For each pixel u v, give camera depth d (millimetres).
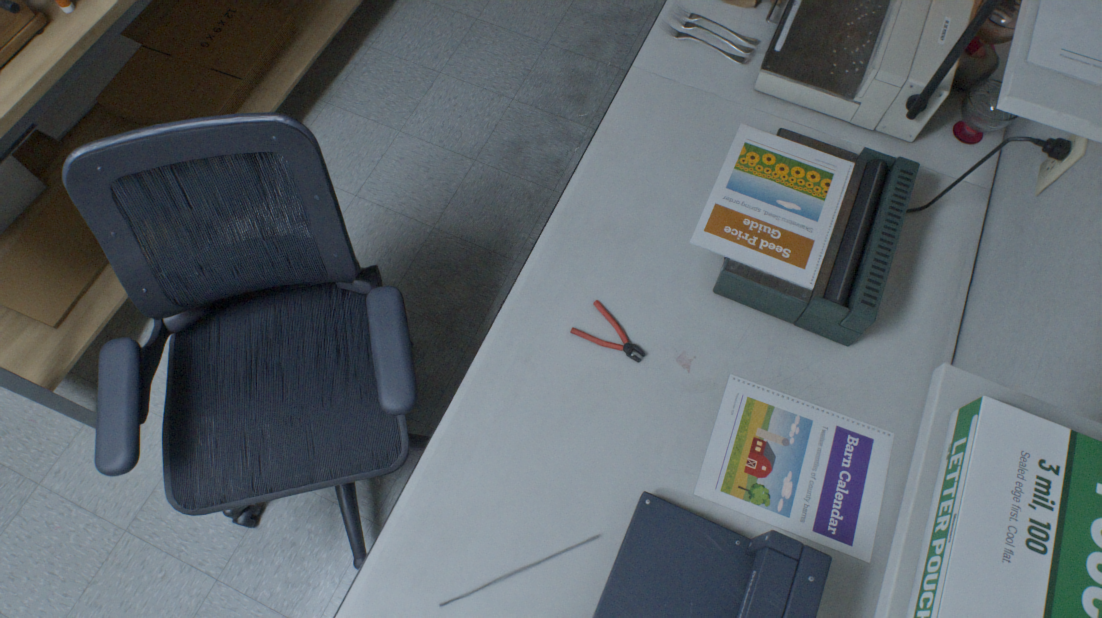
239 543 1919
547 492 1100
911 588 485
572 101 2577
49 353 1912
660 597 1000
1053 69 682
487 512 1086
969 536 457
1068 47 694
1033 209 1141
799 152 1269
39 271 1997
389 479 1995
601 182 1346
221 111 2198
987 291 1185
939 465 521
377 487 1986
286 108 2551
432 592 1037
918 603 467
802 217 1211
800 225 1204
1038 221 1106
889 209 1190
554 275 1261
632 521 1045
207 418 1476
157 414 2068
